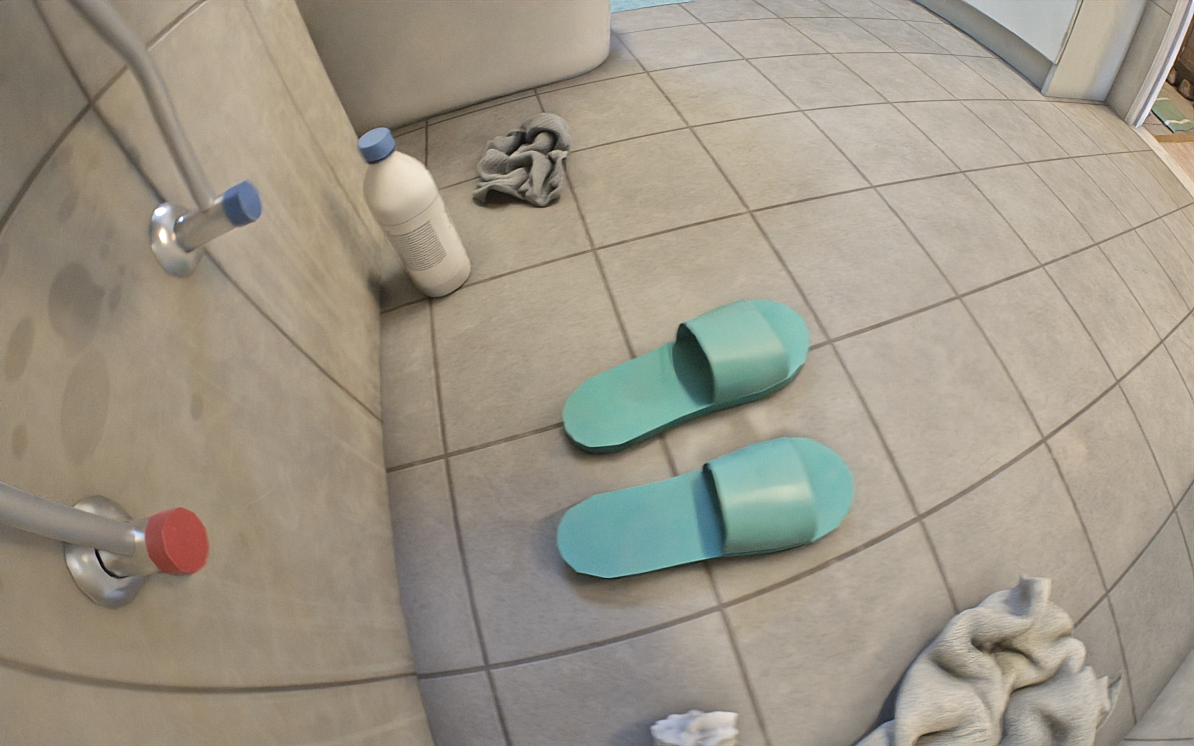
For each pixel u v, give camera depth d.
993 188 0.587
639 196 0.601
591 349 0.488
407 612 0.361
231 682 0.146
